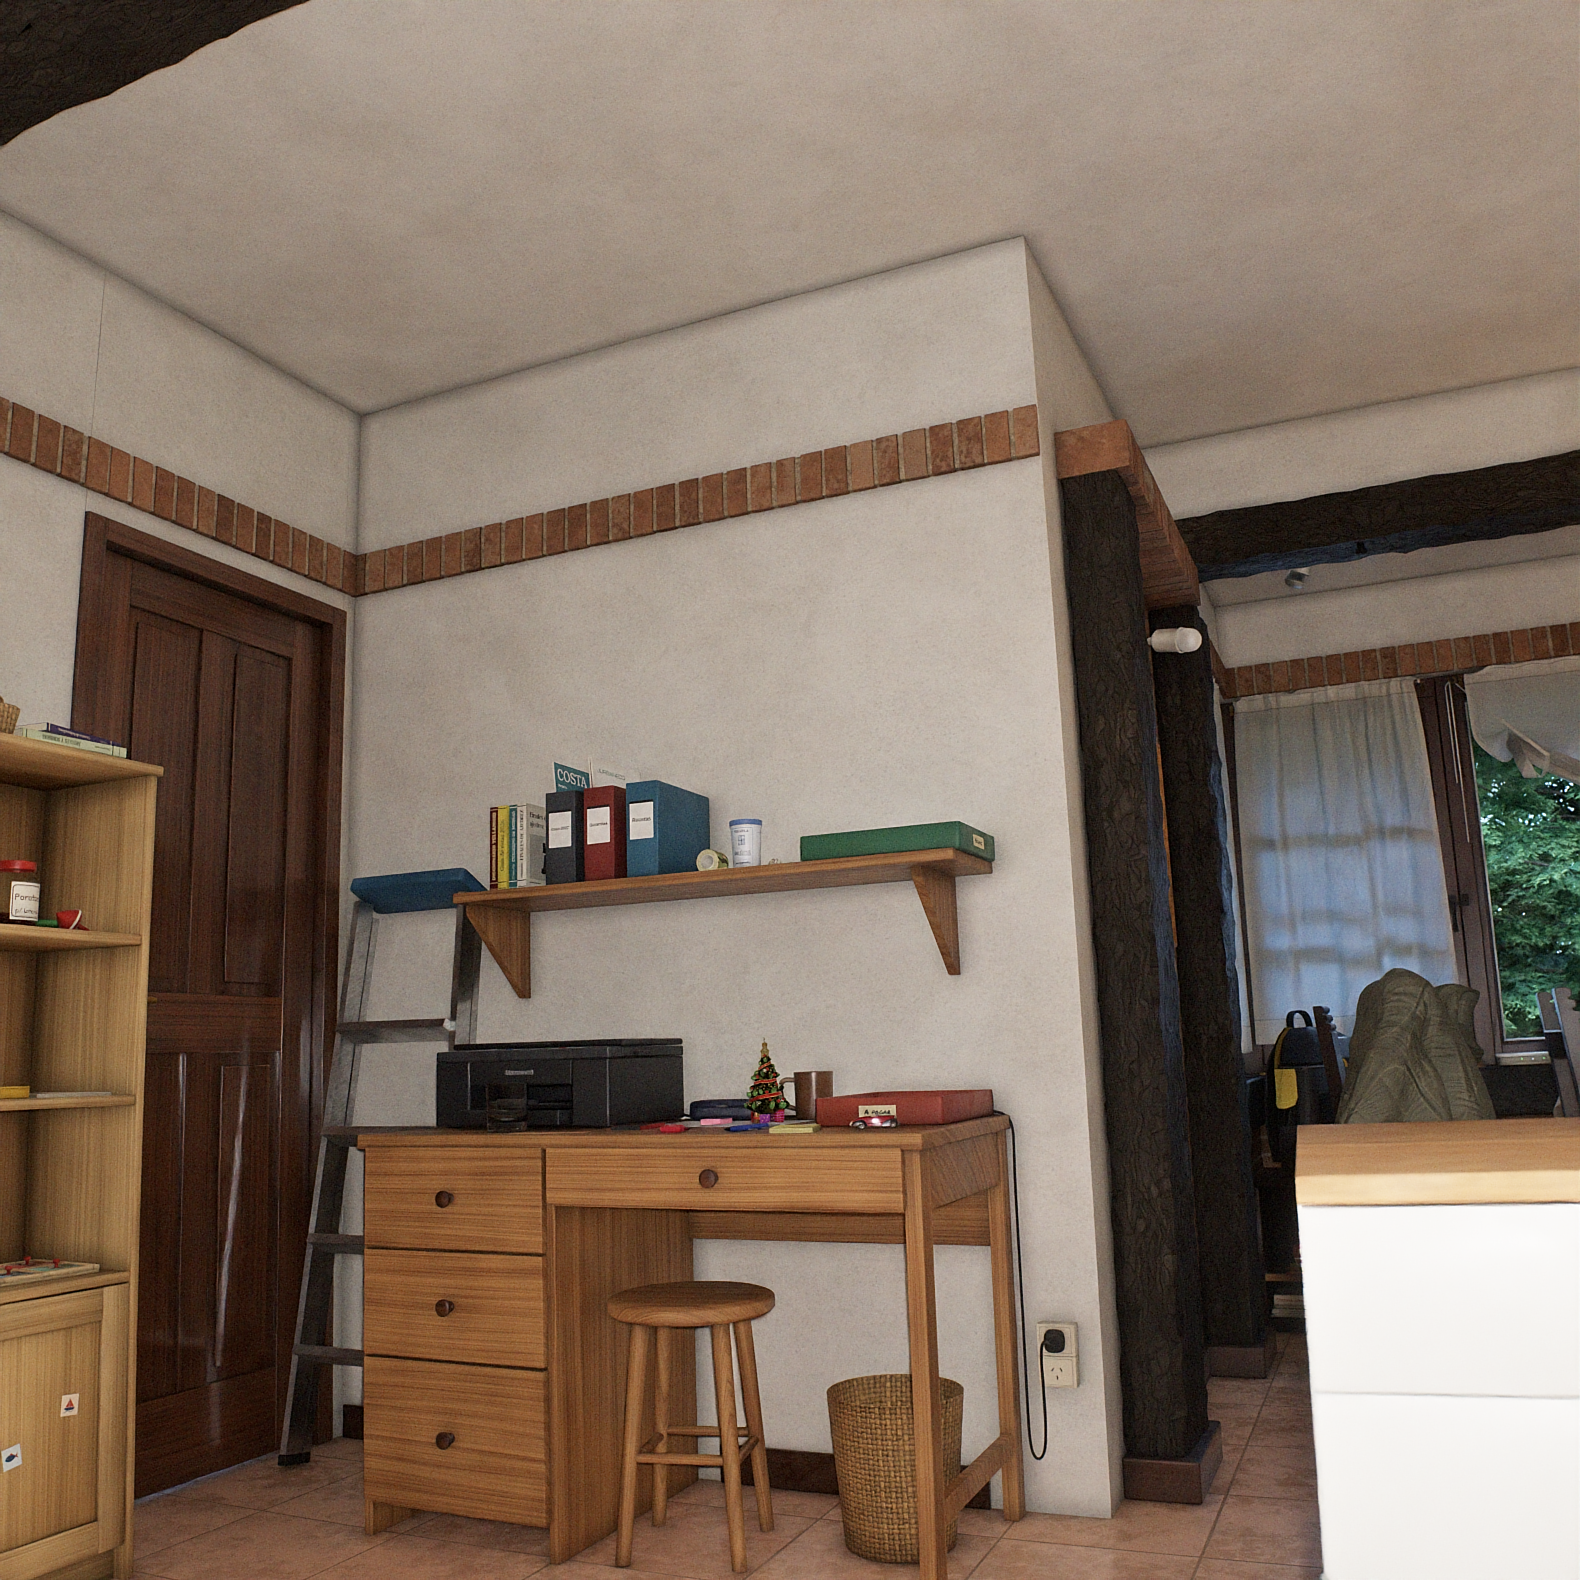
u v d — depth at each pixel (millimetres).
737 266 3080
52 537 2790
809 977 2937
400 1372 2554
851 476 3056
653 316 3281
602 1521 2518
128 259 2943
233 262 2977
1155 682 3936
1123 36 2383
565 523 3363
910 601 2970
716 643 3155
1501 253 3083
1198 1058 3735
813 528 3095
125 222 2810
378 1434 2555
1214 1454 2752
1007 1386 2578
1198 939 3771
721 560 3182
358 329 3283
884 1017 2855
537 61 2404
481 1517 2460
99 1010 2537
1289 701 4953
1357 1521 913
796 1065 2919
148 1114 2899
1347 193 2853
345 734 3550
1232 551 3909
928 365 3037
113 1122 2481
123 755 2593
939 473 2973
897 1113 2448
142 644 3015
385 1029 3171
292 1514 2678
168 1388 2868
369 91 2460
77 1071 2539
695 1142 2379
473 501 3516
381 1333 2585
